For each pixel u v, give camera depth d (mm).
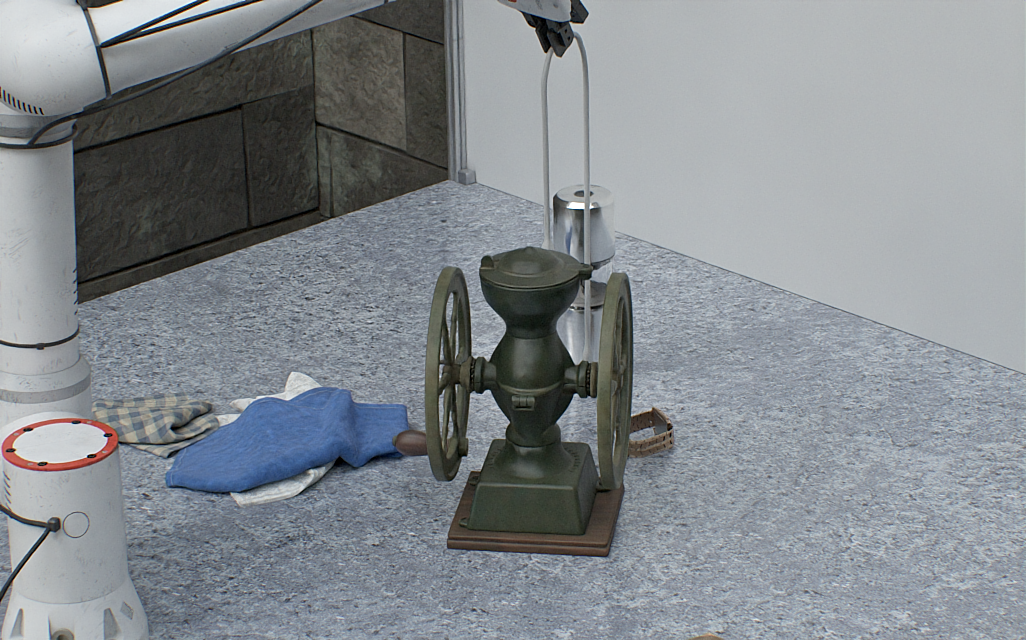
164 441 3339
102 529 2826
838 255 3669
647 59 3838
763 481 3228
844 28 3563
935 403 3415
